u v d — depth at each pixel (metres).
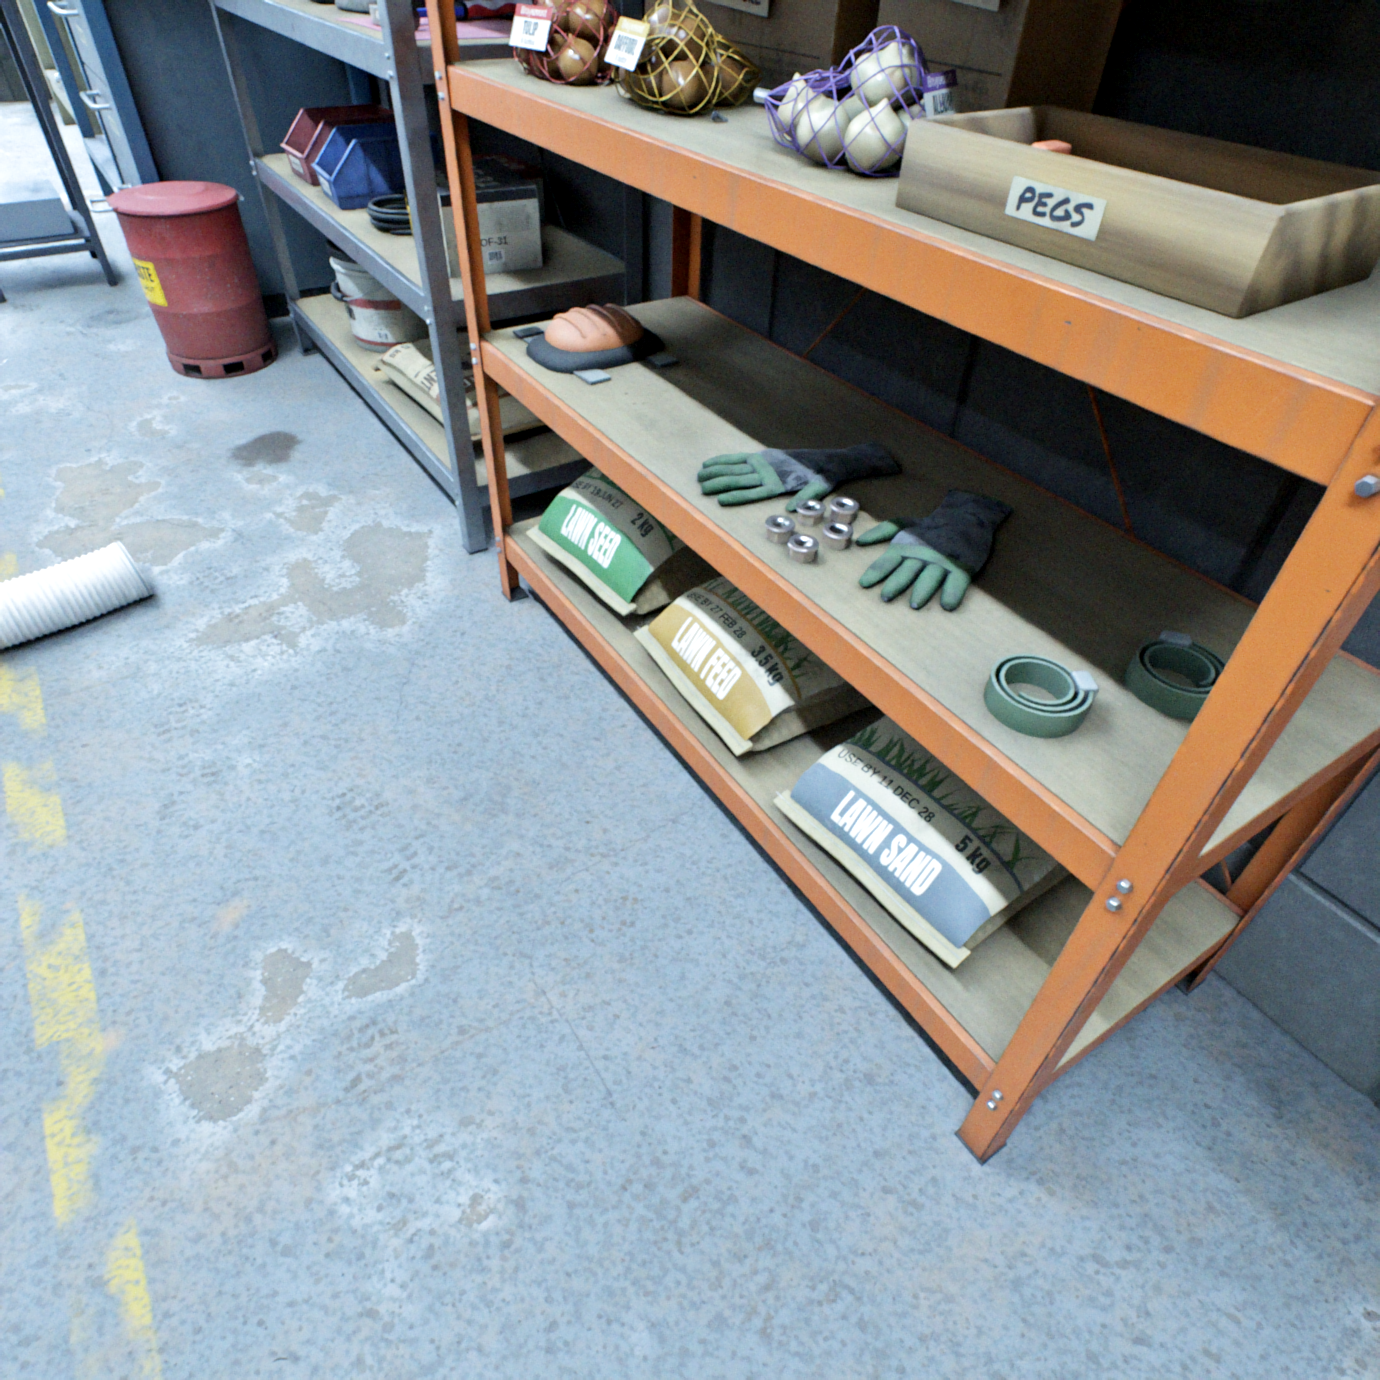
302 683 1.462
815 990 1.078
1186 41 0.787
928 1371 0.801
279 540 1.777
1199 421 0.482
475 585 1.683
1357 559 0.437
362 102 2.425
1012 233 0.581
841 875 1.035
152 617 1.579
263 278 2.590
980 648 0.813
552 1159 0.925
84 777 1.295
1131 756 0.715
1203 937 0.988
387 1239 0.865
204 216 2.116
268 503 1.881
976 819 0.961
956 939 0.924
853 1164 0.930
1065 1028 0.747
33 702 1.408
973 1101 0.984
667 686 1.274
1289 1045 1.044
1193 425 0.485
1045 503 1.017
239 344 2.319
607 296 1.606
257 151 2.173
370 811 1.264
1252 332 0.476
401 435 1.897
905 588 0.871
